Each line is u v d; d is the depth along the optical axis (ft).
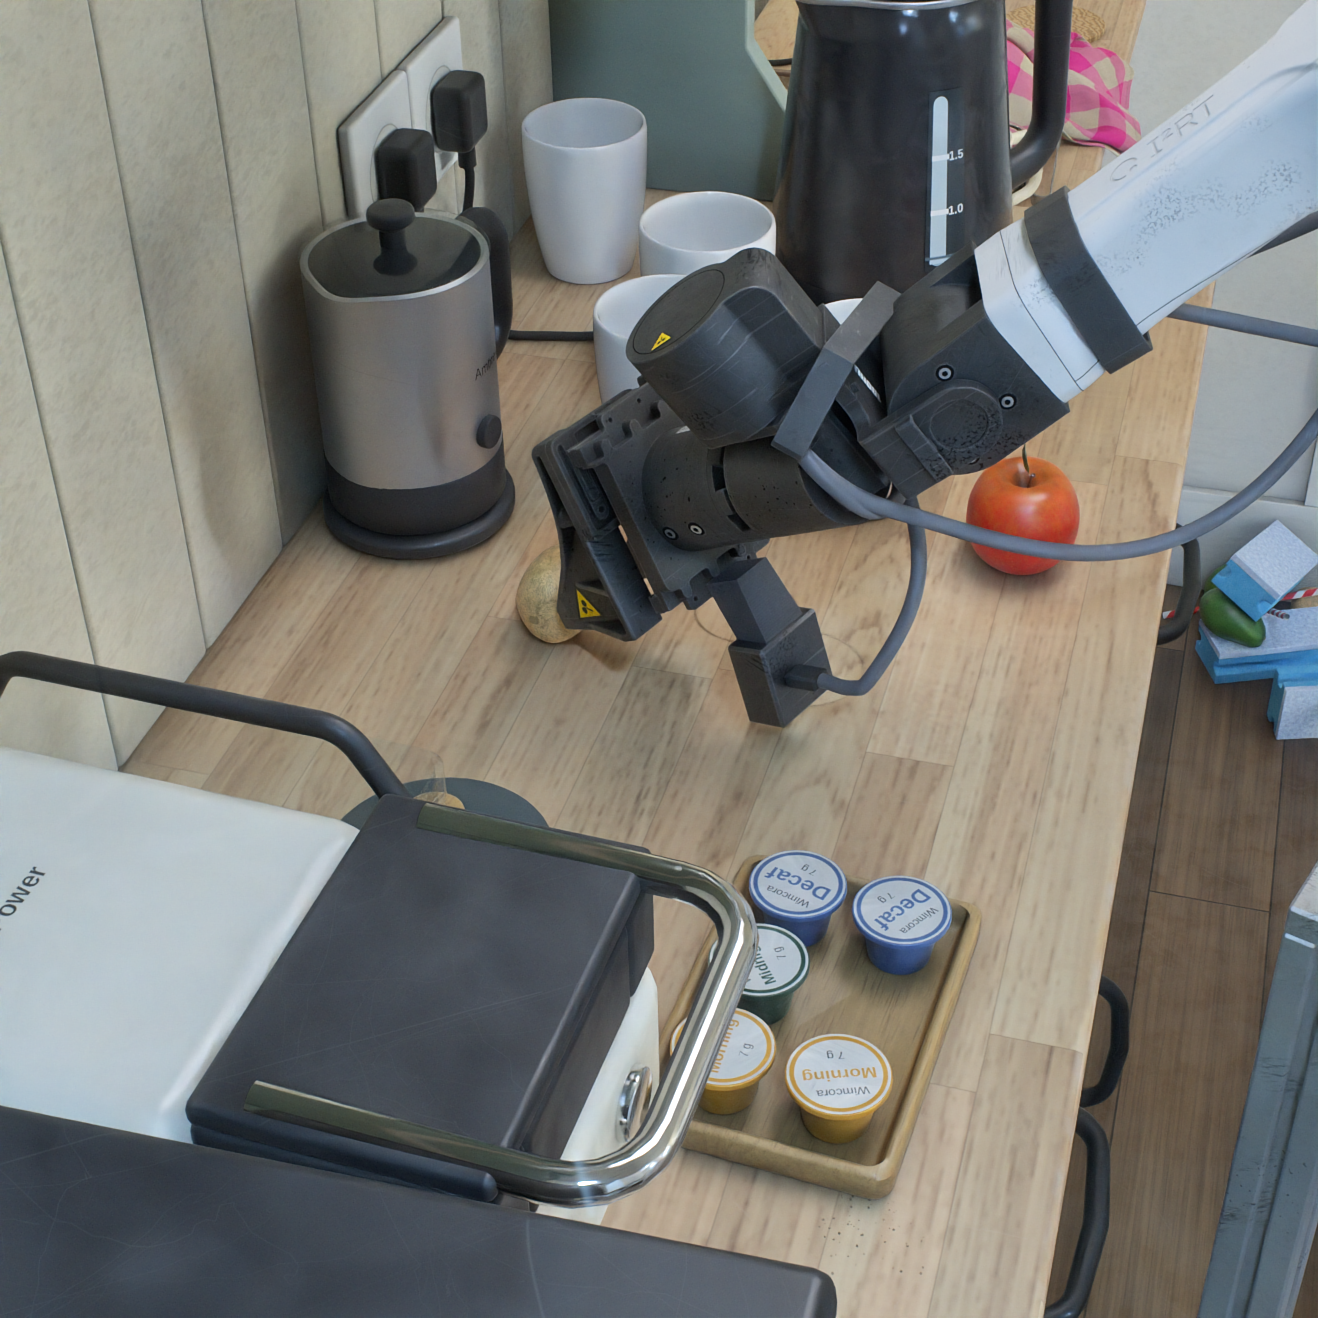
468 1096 1.690
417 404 3.612
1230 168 2.645
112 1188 1.309
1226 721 8.037
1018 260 2.786
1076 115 6.185
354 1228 1.281
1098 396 4.205
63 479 3.050
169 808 2.033
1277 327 2.974
